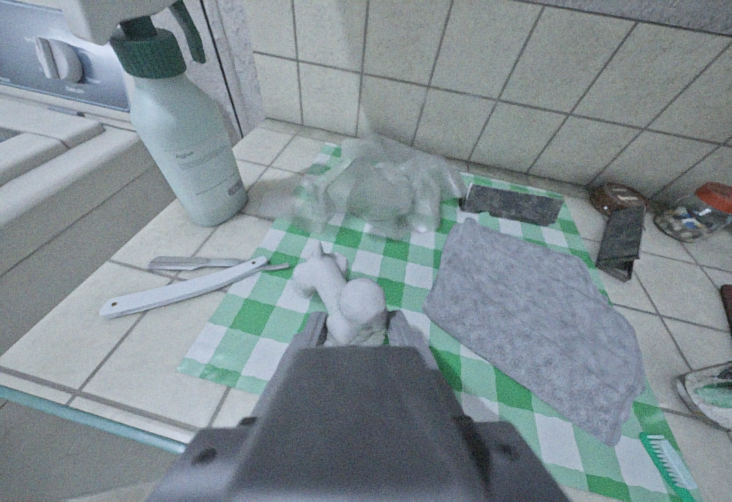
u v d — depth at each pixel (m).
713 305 0.315
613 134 0.388
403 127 0.453
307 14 0.363
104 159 0.354
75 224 0.339
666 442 0.200
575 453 0.202
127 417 0.190
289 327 0.244
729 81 0.317
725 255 0.378
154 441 0.182
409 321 0.260
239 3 0.381
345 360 0.054
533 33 0.325
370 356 0.055
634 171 0.421
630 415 0.214
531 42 0.331
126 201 0.398
